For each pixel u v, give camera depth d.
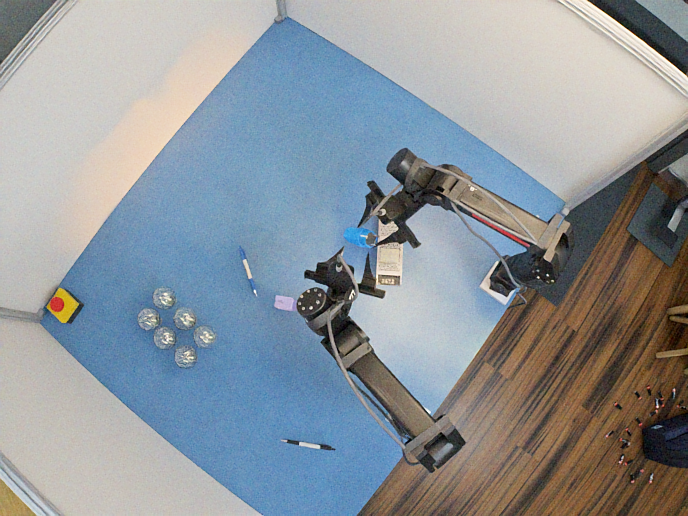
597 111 0.999
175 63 1.227
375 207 1.025
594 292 2.208
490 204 0.953
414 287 1.365
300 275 1.370
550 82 1.027
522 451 2.083
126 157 1.302
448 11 1.044
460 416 2.114
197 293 1.361
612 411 2.109
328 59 1.486
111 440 1.049
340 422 1.301
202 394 1.313
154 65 1.159
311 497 1.265
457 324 1.347
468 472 2.069
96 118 1.094
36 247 1.170
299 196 1.409
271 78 1.475
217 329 1.344
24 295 1.232
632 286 2.212
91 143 1.134
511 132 1.298
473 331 1.344
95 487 0.820
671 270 2.225
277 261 1.377
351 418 1.303
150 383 1.317
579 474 2.059
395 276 1.344
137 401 1.307
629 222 2.267
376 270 1.373
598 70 0.897
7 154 0.902
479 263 1.376
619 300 2.201
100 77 1.018
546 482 2.056
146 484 0.979
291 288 1.364
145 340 1.337
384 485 2.061
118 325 1.344
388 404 0.900
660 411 2.104
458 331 1.344
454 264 1.376
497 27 0.989
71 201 1.198
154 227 1.394
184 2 1.095
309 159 1.429
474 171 1.423
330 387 1.318
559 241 0.968
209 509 1.077
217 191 1.412
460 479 2.064
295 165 1.425
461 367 1.327
